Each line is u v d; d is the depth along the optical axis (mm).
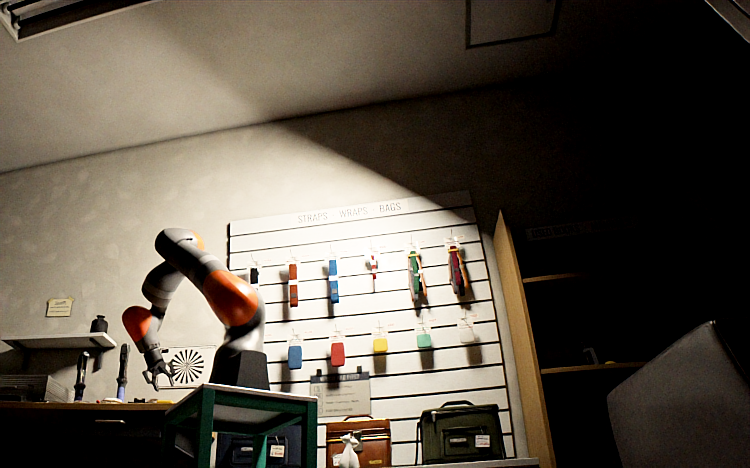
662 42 2318
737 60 2239
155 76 3179
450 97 2868
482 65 2673
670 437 1121
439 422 1903
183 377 2788
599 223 2091
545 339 2040
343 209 2829
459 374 2177
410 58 2749
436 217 2570
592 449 1760
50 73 3265
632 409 1280
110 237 3440
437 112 2864
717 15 2180
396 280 2521
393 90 2963
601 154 2311
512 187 2467
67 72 3242
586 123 2416
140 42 2983
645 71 2392
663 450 1155
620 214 2149
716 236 1751
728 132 2108
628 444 1316
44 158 3964
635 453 1283
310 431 1654
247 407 1690
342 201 2881
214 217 3189
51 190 3857
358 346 2456
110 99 3387
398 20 2566
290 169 3122
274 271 2837
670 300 1902
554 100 2556
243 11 2709
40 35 3024
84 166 3835
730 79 2210
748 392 904
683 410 1063
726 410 949
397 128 2935
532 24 2383
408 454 2119
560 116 2501
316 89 3068
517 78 2687
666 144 2191
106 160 3775
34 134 3756
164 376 2836
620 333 1902
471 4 2381
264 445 1990
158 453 2448
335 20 2650
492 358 2137
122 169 3673
